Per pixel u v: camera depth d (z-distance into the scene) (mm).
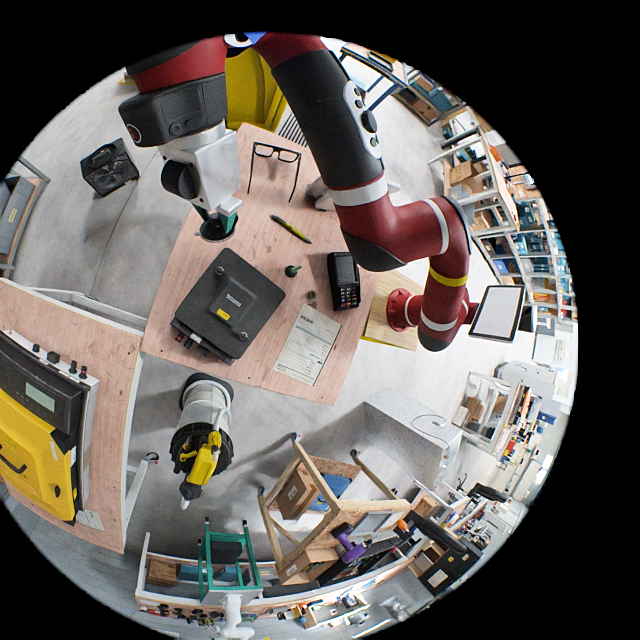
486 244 1752
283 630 889
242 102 830
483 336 431
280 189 518
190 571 1262
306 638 748
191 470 661
